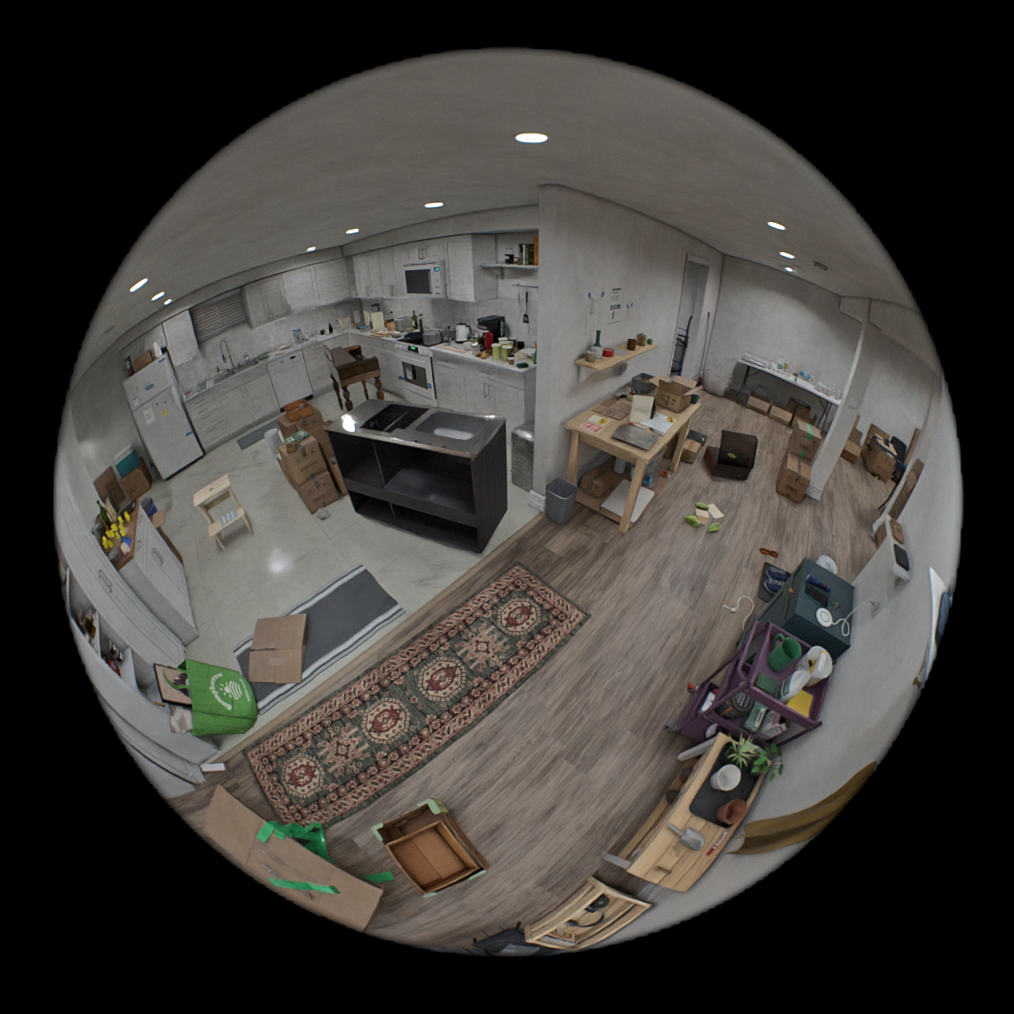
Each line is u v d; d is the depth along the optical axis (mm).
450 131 578
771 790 773
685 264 3003
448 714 1640
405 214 2205
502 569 2418
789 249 1545
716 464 3133
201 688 1268
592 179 1161
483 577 2366
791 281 3487
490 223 2464
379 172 891
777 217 884
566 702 1691
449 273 3180
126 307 974
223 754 1225
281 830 828
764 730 1015
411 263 3460
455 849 1026
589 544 2581
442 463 2626
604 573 2368
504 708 1675
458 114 461
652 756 1409
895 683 438
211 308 3291
